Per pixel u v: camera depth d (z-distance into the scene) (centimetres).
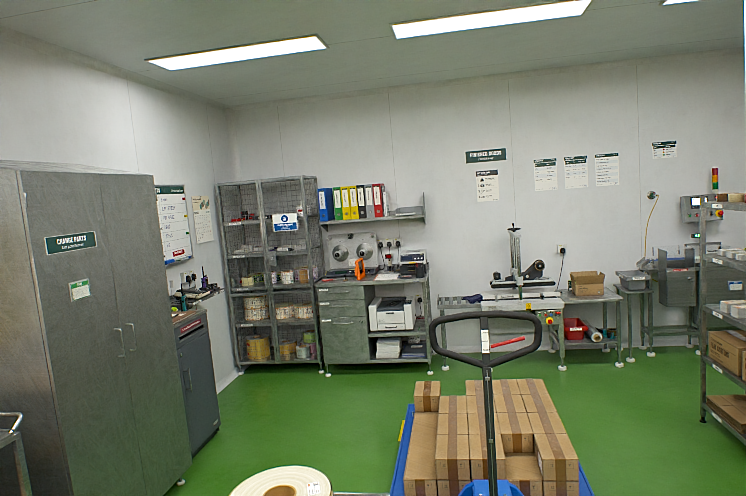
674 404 343.2
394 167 482.8
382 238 493.5
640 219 452.6
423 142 475.3
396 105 475.0
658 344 461.6
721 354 291.7
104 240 236.5
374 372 456.5
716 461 271.9
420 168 478.9
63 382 206.0
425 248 487.9
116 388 237.7
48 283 201.9
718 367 291.5
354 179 490.5
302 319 470.2
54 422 203.5
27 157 259.4
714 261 288.9
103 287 233.7
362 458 309.2
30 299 197.7
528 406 281.3
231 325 481.5
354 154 487.4
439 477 235.8
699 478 258.4
